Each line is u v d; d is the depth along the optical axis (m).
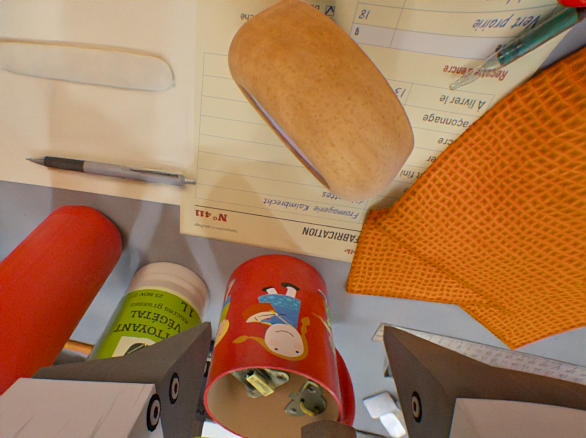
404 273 0.312
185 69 0.248
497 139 0.238
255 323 0.260
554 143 0.219
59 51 0.248
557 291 0.300
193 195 0.303
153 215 0.322
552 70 0.216
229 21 0.227
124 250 0.352
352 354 0.389
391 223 0.278
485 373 0.089
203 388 0.432
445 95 0.233
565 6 0.206
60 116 0.281
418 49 0.220
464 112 0.237
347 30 0.221
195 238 0.330
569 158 0.219
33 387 0.092
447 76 0.226
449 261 0.289
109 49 0.247
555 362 0.351
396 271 0.313
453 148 0.248
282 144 0.268
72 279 0.263
